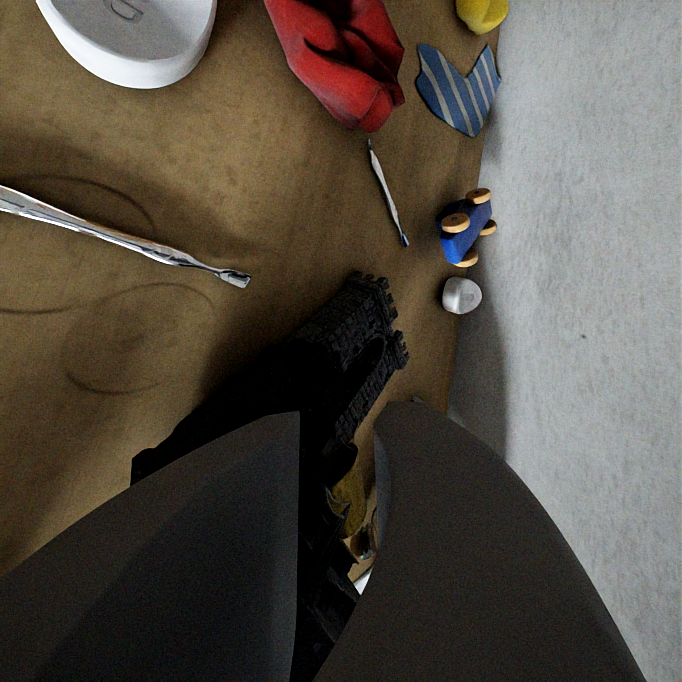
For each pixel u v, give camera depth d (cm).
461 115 35.7
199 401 14.2
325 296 20.2
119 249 11.6
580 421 27.7
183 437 10.5
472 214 29.1
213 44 14.0
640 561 22.7
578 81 36.0
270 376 12.0
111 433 11.7
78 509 11.0
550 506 27.8
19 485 9.9
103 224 11.2
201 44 11.8
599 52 35.0
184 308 13.5
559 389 29.6
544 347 31.6
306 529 11.0
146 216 12.3
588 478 26.2
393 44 16.5
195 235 13.7
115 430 11.8
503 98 44.3
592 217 31.2
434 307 33.1
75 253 10.7
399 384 28.0
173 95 12.8
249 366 14.3
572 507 26.6
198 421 11.0
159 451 10.1
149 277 12.4
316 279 19.5
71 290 10.6
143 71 10.0
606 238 29.7
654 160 28.3
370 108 17.3
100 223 11.2
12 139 9.4
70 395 10.7
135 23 9.9
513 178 39.6
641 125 29.9
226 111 14.6
